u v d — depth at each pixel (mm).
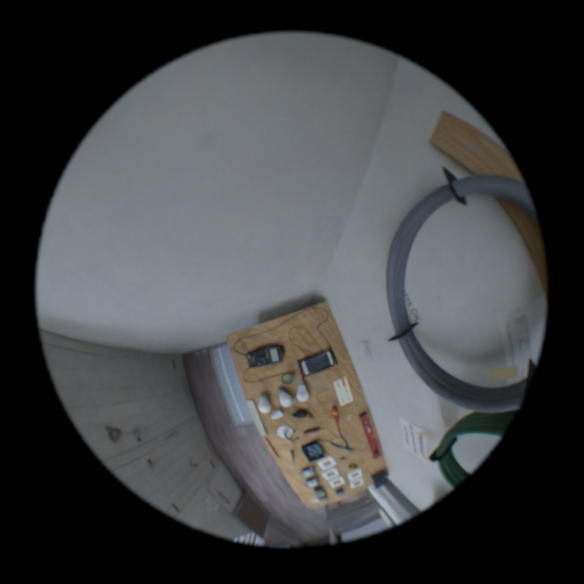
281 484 721
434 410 171
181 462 429
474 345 104
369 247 344
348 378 627
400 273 211
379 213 264
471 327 113
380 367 425
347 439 479
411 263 229
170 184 139
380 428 451
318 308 775
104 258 142
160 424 556
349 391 598
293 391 606
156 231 192
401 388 313
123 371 503
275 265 483
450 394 95
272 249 402
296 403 581
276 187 232
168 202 162
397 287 218
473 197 66
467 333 121
